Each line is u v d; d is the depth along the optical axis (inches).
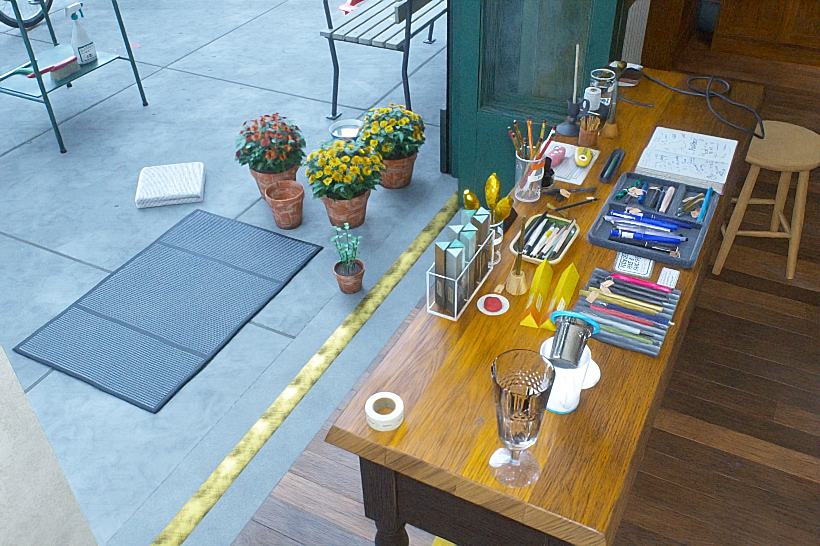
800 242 111.42
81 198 126.10
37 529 49.84
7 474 46.37
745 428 84.49
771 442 82.88
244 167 132.78
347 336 97.81
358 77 161.34
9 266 111.83
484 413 48.00
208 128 144.76
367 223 118.16
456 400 48.92
